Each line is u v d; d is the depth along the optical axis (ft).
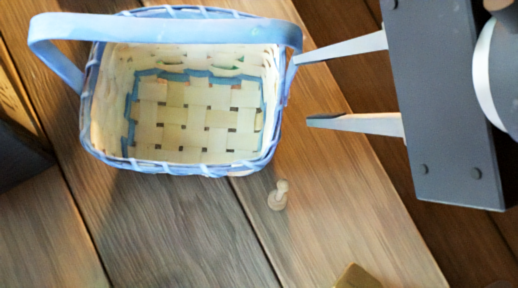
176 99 2.243
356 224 2.166
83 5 2.330
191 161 2.169
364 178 2.201
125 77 2.141
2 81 2.016
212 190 2.186
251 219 2.166
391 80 5.321
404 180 5.134
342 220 2.168
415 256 2.145
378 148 5.189
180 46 2.086
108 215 2.162
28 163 2.028
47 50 1.641
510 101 0.833
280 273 2.126
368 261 2.139
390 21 1.050
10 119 1.791
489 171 0.953
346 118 1.334
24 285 2.109
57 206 2.168
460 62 0.944
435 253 5.008
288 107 2.254
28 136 1.910
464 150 0.984
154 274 2.121
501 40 0.835
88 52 2.291
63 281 2.114
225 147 2.195
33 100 2.249
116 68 2.073
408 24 1.016
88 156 2.206
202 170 1.788
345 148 2.224
